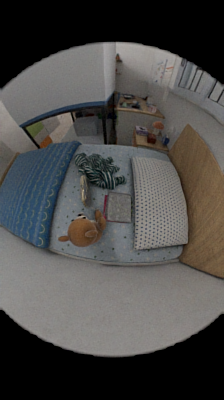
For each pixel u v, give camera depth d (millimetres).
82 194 375
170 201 394
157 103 747
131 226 431
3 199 458
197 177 360
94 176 469
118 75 754
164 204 392
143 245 353
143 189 419
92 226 253
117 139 1074
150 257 376
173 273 292
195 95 204
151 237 354
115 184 468
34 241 343
